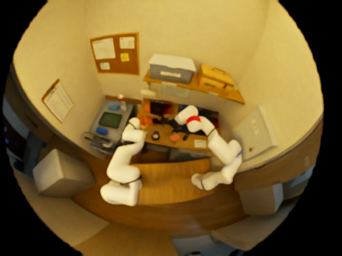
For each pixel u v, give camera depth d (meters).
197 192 0.775
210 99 1.013
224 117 0.993
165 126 1.009
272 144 0.269
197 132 0.948
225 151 0.402
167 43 0.642
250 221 0.461
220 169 0.818
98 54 0.732
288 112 0.223
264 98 0.440
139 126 0.624
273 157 0.299
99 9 0.368
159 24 0.523
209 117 1.037
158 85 0.990
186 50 0.663
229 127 0.864
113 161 0.370
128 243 0.354
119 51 0.716
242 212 0.843
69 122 0.663
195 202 1.156
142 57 0.764
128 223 0.838
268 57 0.340
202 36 0.543
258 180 0.780
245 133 0.517
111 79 0.995
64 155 0.766
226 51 0.578
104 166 1.387
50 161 0.523
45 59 0.250
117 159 0.380
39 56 0.181
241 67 0.635
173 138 0.908
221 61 0.660
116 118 1.071
